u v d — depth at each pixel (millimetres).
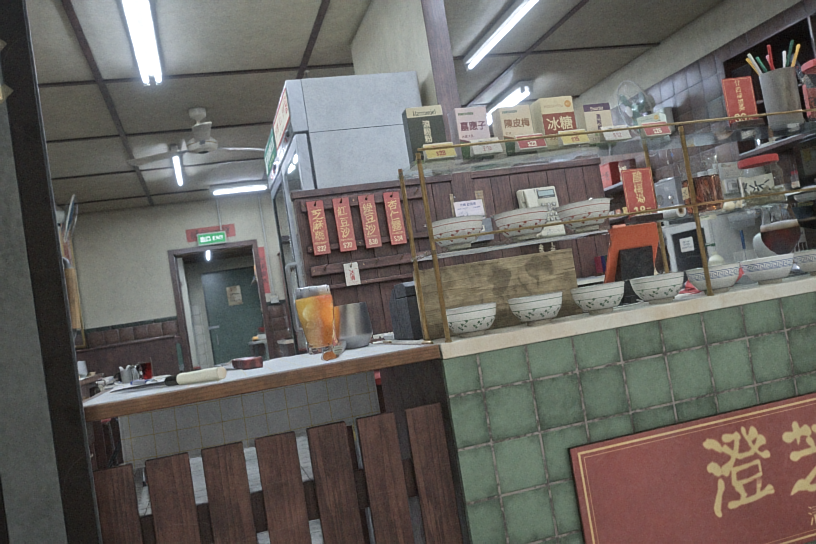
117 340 8313
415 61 3349
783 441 1544
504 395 1404
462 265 1595
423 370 1515
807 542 1540
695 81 5129
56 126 5132
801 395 1567
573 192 3250
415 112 1481
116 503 1235
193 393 1254
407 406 1686
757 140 4390
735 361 1544
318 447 1329
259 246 8809
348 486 1337
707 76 5007
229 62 4452
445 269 1584
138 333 8377
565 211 1536
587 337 1459
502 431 1397
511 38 4829
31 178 1162
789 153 4427
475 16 4349
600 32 4994
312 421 1803
